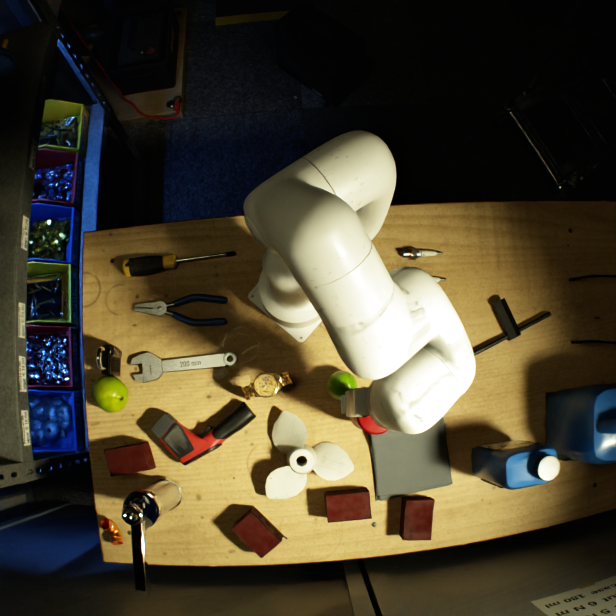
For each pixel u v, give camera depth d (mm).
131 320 1026
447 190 2025
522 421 1000
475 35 2156
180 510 968
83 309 1029
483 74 2119
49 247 1378
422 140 2058
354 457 989
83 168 1435
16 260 943
